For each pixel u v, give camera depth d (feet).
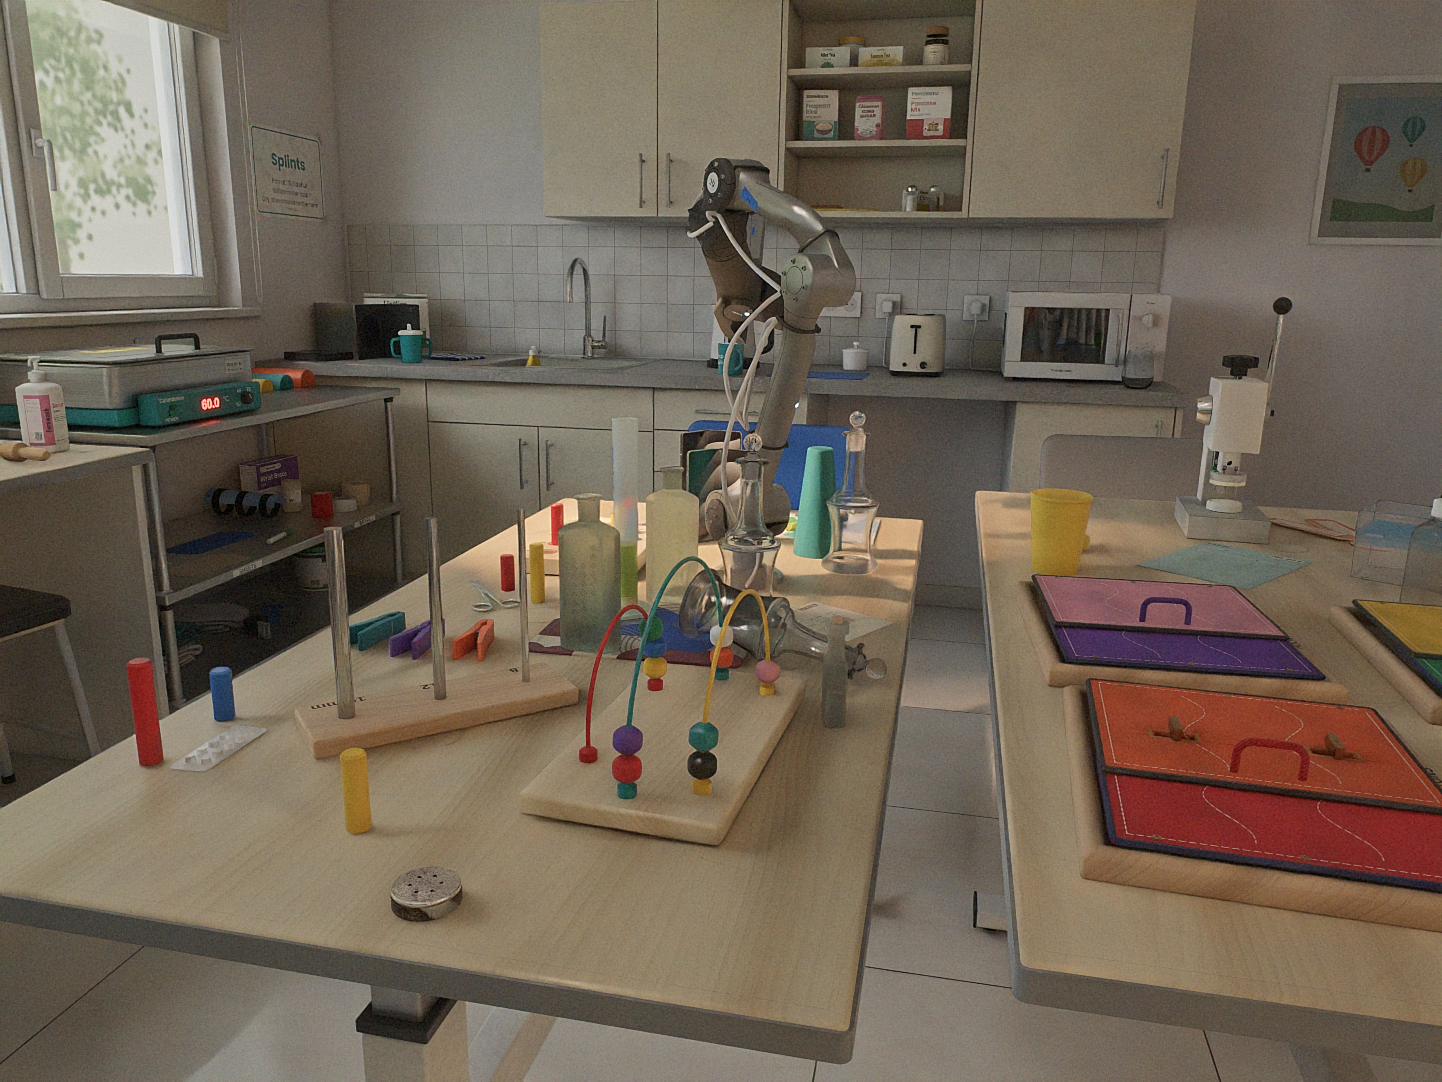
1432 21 10.378
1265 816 2.283
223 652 9.587
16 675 8.374
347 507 11.112
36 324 8.795
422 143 12.901
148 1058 5.257
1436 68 10.461
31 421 7.357
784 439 4.693
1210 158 11.083
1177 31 9.959
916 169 11.636
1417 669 3.353
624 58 11.121
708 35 10.885
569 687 3.525
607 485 11.368
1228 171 11.074
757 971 2.186
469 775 3.025
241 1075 5.157
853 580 5.051
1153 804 2.330
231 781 2.966
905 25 11.323
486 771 3.051
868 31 11.417
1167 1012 1.863
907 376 11.054
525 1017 3.386
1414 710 3.080
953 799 8.030
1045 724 2.948
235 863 2.555
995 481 12.344
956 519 12.547
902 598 4.776
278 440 12.120
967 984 5.912
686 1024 2.091
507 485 11.625
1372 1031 1.790
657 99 11.161
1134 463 7.627
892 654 4.057
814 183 11.905
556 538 5.266
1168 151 10.211
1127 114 10.214
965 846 7.362
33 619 7.010
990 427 12.214
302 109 12.389
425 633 4.000
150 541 9.794
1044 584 3.961
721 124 11.062
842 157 11.775
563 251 12.798
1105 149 10.327
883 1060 5.325
